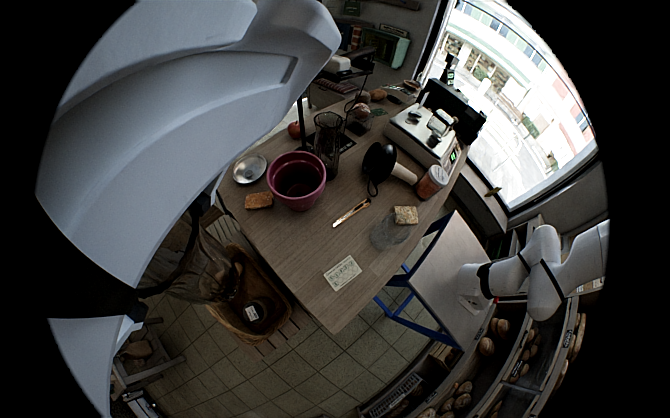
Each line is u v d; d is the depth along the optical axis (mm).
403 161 542
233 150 59
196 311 1144
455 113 548
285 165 410
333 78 287
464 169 1156
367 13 608
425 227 463
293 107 1966
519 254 218
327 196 488
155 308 1089
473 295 356
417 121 494
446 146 460
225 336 1096
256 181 502
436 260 470
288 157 395
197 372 921
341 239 448
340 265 425
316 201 482
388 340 1121
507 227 1027
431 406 489
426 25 430
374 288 408
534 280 139
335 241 446
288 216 466
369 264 428
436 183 394
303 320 659
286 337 644
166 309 1108
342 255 435
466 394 403
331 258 432
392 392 846
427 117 513
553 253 100
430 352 955
